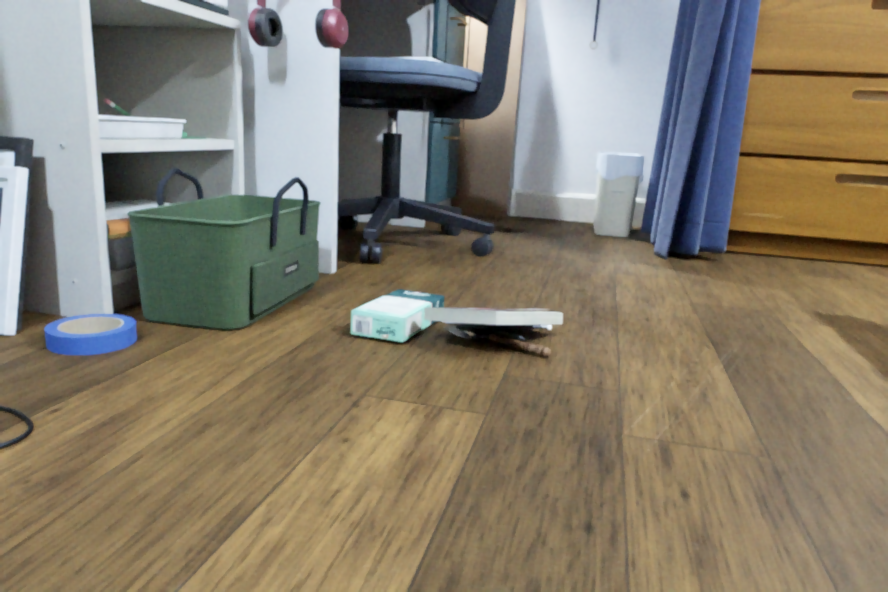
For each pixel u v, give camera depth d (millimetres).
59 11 891
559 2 2358
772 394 859
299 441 660
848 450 710
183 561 473
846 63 1757
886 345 1109
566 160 2481
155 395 748
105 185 1396
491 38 1567
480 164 2480
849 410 820
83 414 691
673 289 1439
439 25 1977
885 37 1722
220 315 978
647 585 476
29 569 456
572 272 1558
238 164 1309
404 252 1687
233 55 1257
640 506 578
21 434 632
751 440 720
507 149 2449
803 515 578
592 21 2346
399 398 778
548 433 709
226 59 1263
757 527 556
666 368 934
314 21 1282
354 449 650
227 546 492
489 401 784
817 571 502
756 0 1641
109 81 1335
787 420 779
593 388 844
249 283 992
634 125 2394
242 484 576
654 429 734
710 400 826
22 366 809
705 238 1801
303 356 899
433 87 1476
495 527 535
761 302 1366
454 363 905
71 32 894
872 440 738
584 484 609
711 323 1183
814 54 1770
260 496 560
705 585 479
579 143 2455
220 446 641
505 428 715
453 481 601
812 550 528
